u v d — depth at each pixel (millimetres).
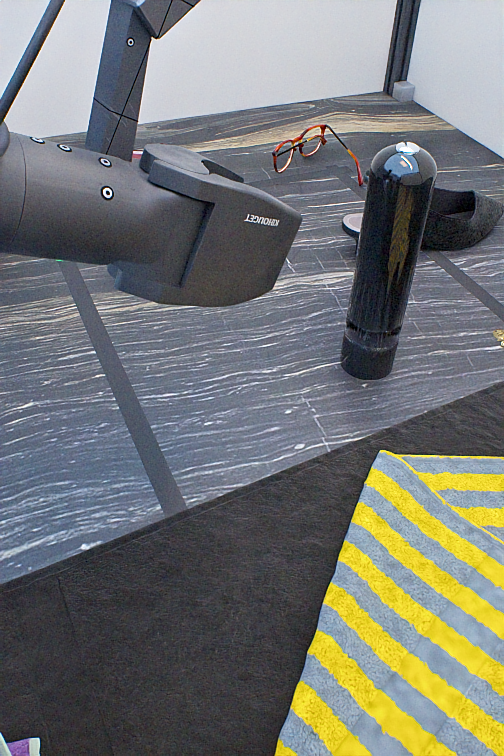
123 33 367
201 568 502
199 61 1081
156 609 476
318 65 1169
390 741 410
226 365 676
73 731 415
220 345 698
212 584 492
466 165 1032
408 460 581
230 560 508
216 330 716
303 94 1194
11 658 447
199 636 463
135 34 367
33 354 679
